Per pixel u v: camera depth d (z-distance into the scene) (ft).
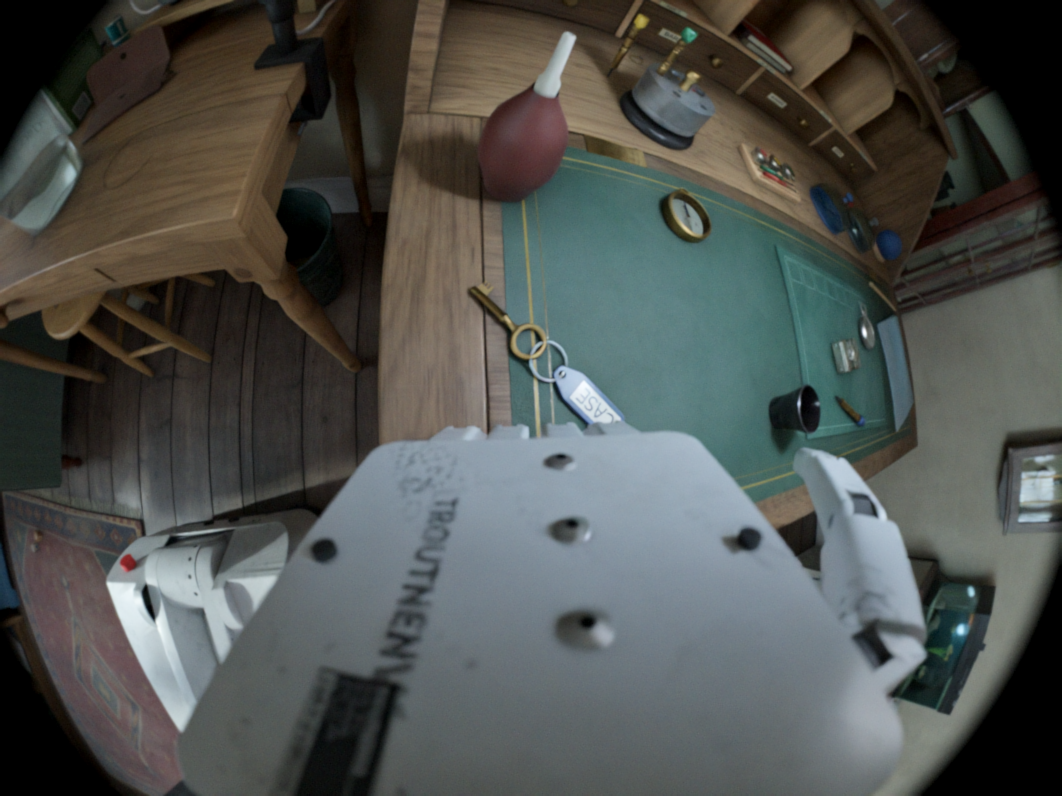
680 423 0.741
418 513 0.186
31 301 0.468
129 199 0.441
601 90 0.859
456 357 0.630
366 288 3.006
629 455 0.235
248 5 0.561
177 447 2.304
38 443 1.133
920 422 2.703
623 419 0.691
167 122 0.476
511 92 0.759
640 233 0.785
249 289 2.686
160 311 2.359
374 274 3.041
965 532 1.733
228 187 0.533
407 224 0.636
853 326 1.088
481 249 0.672
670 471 0.211
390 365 0.597
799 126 1.253
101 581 1.657
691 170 0.899
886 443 1.124
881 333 1.220
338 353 2.171
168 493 2.207
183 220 0.495
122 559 1.181
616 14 0.858
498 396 0.643
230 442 2.488
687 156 0.907
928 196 0.983
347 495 0.202
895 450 1.174
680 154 0.898
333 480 2.720
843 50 0.626
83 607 1.423
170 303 1.911
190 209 0.502
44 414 1.246
